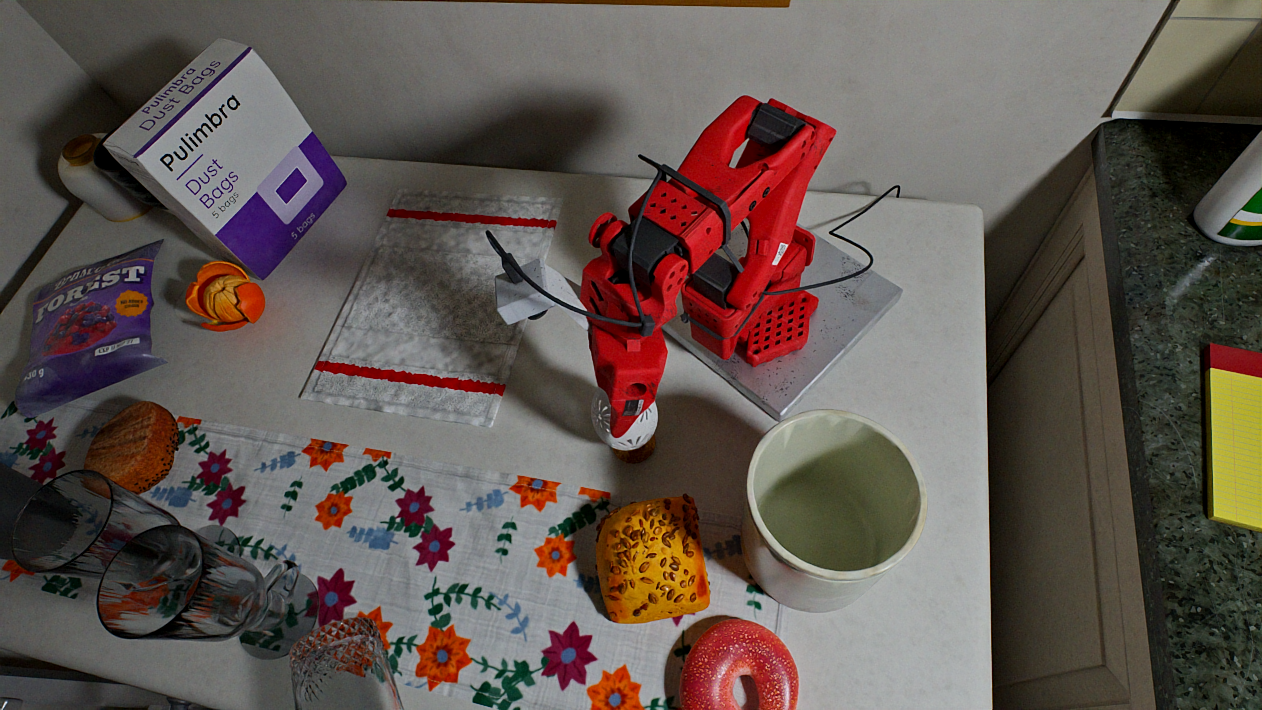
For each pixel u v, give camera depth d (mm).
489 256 742
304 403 687
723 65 705
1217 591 451
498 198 781
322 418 676
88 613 610
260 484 648
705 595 532
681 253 415
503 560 583
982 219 692
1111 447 590
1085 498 626
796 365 615
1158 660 461
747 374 617
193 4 788
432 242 762
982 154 732
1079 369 682
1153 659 467
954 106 688
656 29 685
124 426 646
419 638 561
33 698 733
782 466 535
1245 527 465
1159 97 623
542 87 783
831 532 552
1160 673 457
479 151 902
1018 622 743
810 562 543
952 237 681
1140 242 589
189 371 725
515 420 647
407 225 779
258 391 701
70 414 717
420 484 627
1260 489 470
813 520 559
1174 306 551
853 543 547
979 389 603
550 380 663
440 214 781
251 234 736
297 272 772
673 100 759
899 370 620
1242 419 494
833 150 771
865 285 646
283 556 610
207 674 570
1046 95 656
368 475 638
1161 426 514
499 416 651
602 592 536
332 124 919
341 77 839
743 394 629
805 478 571
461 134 881
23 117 870
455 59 775
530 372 670
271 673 564
